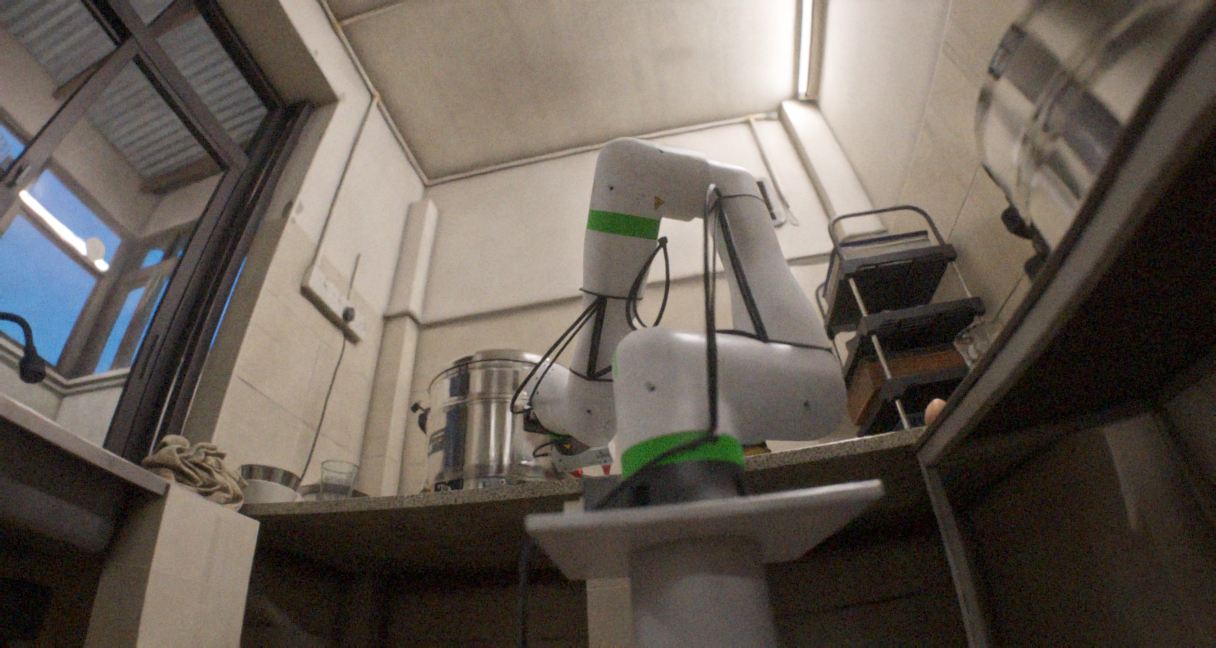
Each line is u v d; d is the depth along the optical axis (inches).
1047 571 36.62
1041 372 22.90
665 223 89.54
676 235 87.55
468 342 84.25
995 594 45.49
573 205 96.78
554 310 84.05
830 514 17.49
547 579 60.43
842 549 56.27
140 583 27.35
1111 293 17.41
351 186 81.28
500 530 44.31
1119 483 28.09
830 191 81.79
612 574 24.89
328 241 73.24
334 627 58.51
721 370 23.32
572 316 82.64
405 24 81.31
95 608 26.84
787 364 24.80
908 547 54.47
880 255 55.80
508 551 51.93
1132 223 12.30
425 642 60.04
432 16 80.64
